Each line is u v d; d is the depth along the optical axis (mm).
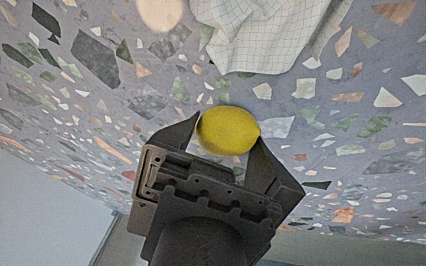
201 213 104
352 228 362
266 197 104
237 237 104
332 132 195
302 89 166
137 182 120
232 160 274
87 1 149
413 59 131
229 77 173
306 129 200
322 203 314
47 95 252
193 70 175
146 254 126
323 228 393
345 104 168
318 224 383
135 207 140
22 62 215
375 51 132
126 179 425
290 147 226
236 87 179
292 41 111
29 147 405
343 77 150
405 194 247
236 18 103
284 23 117
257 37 131
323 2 94
